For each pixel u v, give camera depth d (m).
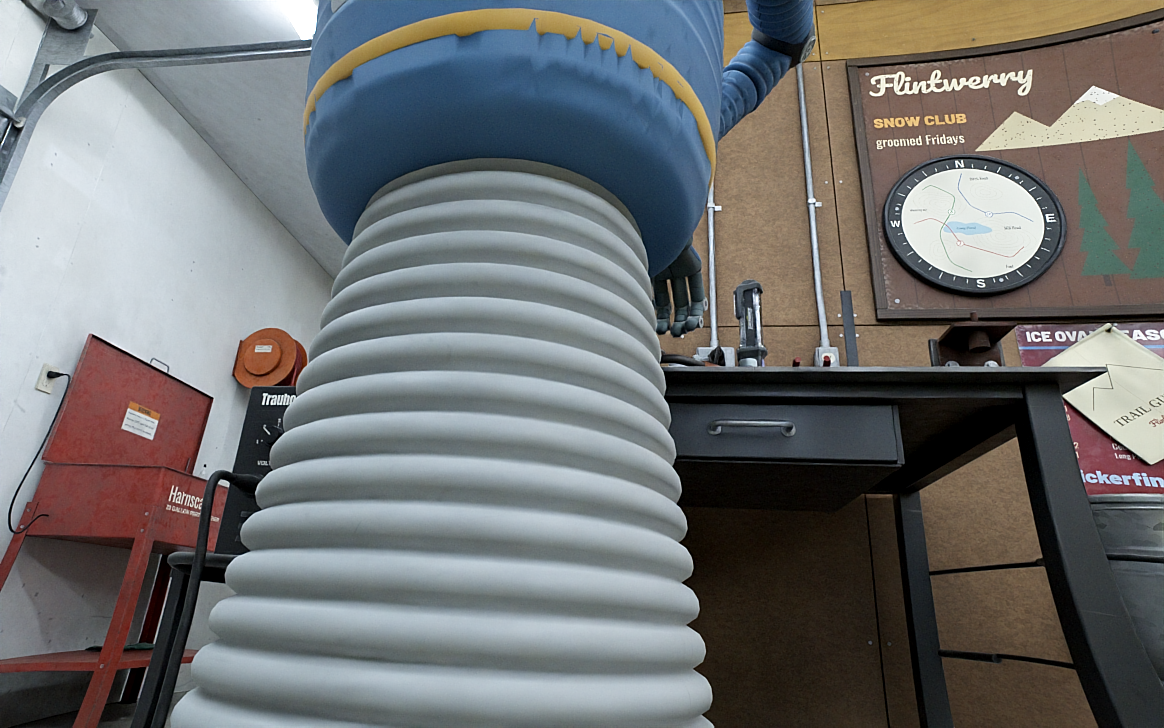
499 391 0.490
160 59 2.586
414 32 0.588
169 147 3.318
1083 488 1.000
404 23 0.601
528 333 0.530
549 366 0.513
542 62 0.565
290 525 0.476
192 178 3.481
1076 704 1.539
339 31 0.655
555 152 0.597
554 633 0.422
